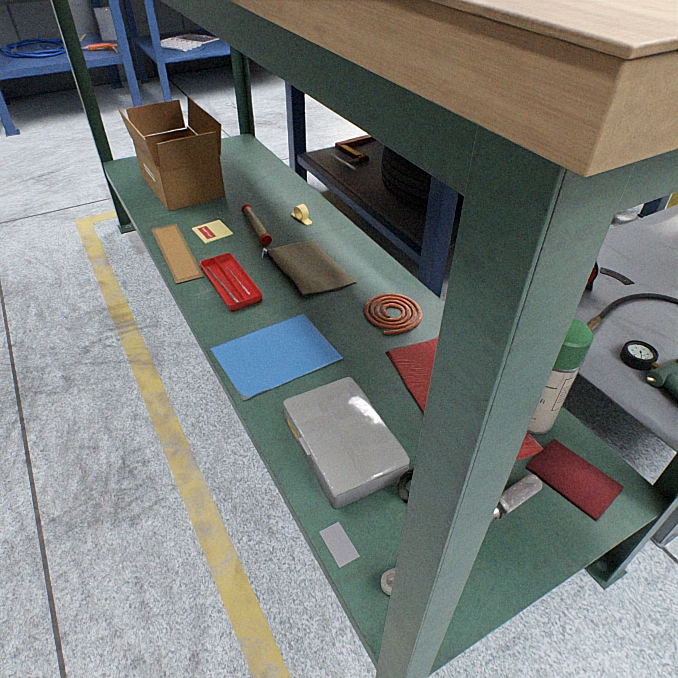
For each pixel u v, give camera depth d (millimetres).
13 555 925
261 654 812
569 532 729
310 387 925
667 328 1076
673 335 1061
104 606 863
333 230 1312
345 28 195
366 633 633
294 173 1545
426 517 346
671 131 135
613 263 1247
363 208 1577
